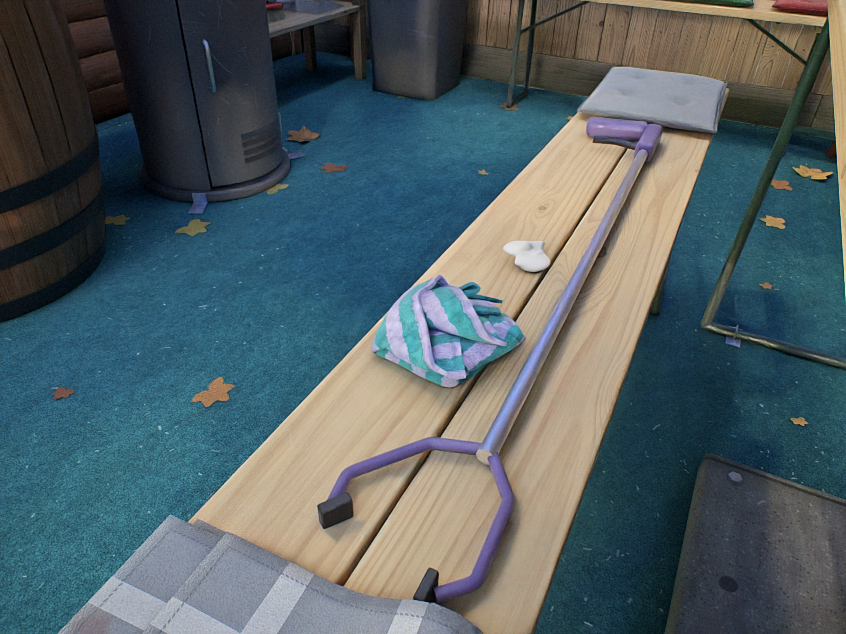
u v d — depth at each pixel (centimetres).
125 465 107.7
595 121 107.3
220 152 182.9
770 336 142.1
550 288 70.4
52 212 134.8
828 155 225.6
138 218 179.6
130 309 144.1
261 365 129.6
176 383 124.5
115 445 111.2
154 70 168.4
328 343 135.9
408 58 266.0
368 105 266.1
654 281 72.2
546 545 44.0
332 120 250.0
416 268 161.7
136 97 176.7
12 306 137.9
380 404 54.8
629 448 113.8
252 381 125.6
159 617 36.8
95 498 102.1
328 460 49.6
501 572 42.2
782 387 128.2
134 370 127.3
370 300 149.5
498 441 49.4
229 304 146.7
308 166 212.6
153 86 171.2
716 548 91.4
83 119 139.4
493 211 85.5
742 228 127.6
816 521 95.6
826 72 239.6
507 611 40.0
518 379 55.2
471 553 43.3
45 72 124.7
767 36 243.6
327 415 53.6
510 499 45.2
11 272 133.2
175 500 102.1
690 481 108.0
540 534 44.7
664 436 116.4
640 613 88.8
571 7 246.8
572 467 49.7
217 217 181.4
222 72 171.6
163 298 148.0
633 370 131.3
